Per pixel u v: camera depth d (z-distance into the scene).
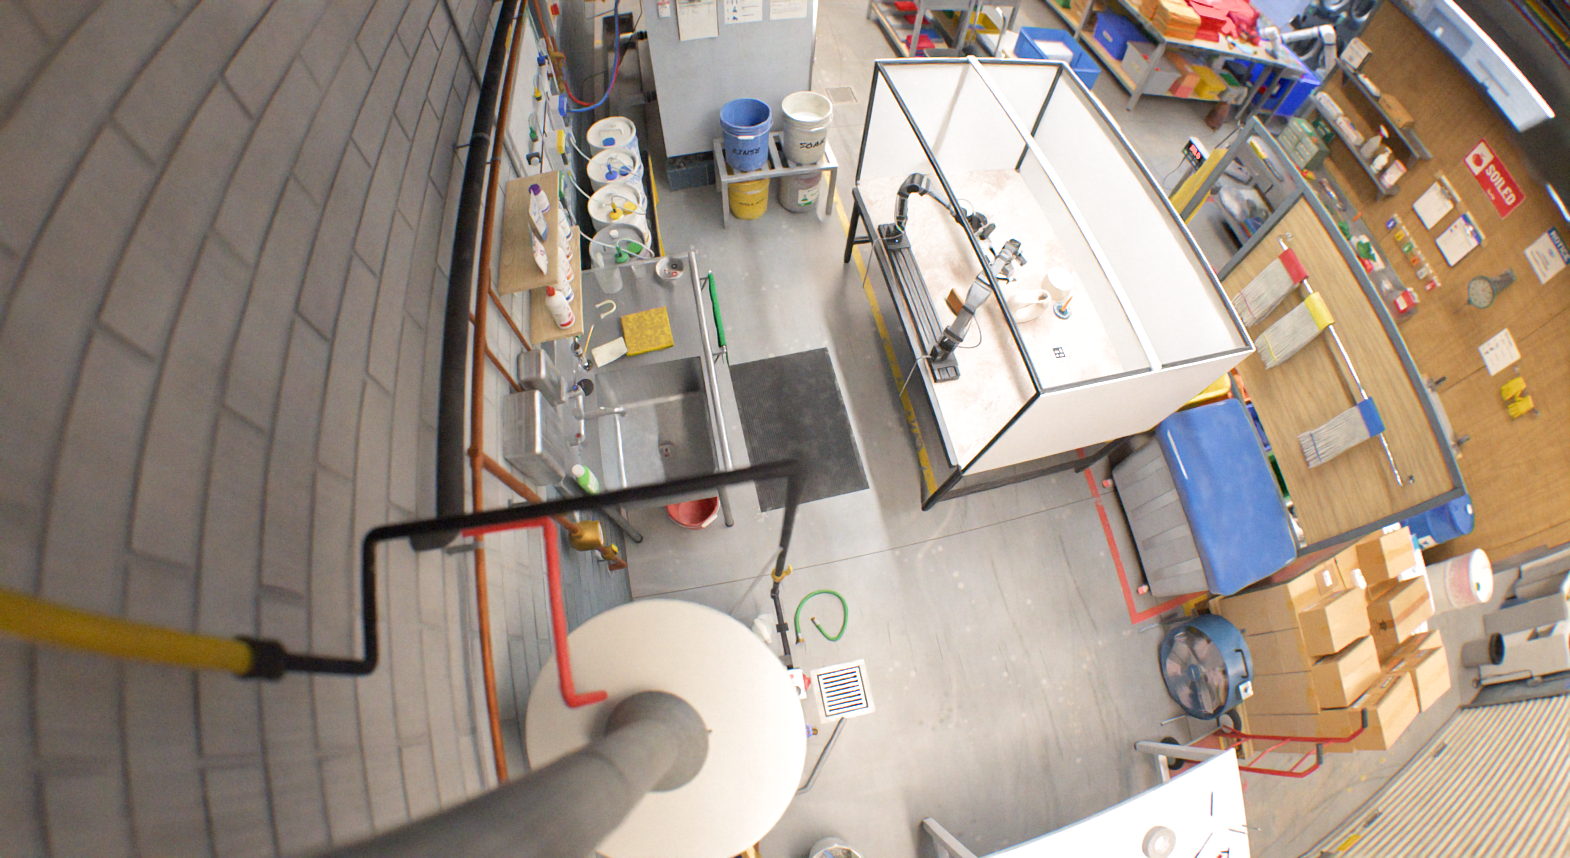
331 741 0.578
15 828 0.124
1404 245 2.615
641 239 2.848
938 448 3.220
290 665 0.477
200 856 0.300
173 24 0.396
